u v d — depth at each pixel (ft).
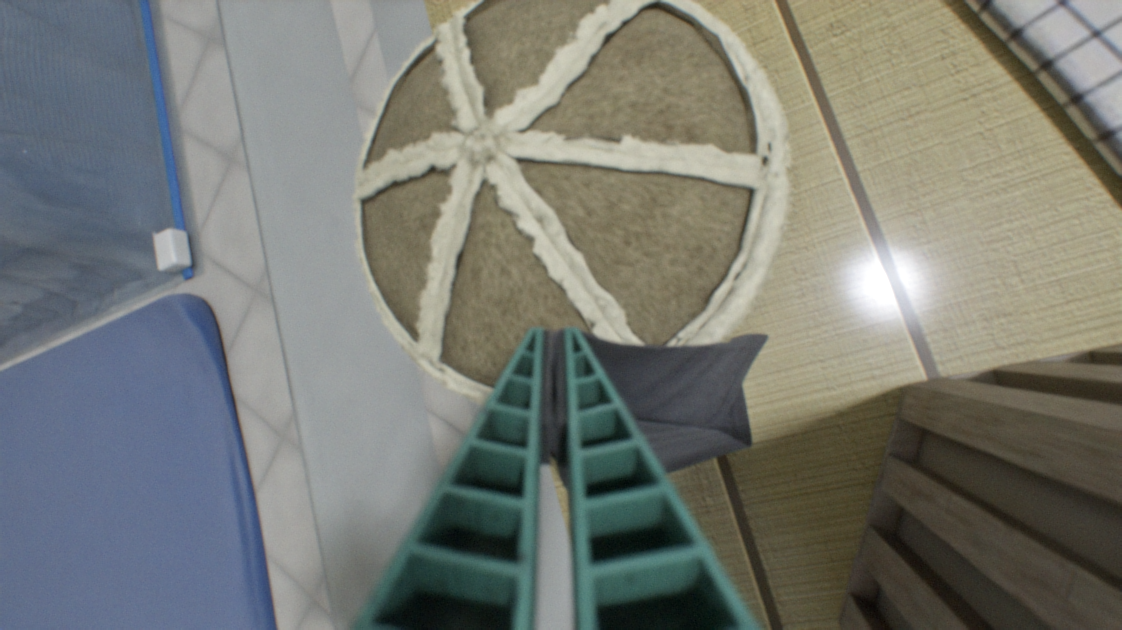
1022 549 0.460
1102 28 0.700
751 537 0.855
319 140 1.252
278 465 1.222
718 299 0.578
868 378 0.815
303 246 1.245
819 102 0.868
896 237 0.815
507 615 0.185
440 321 0.630
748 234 0.572
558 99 0.522
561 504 0.969
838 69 0.862
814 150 0.865
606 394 0.277
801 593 0.824
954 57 0.806
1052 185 0.753
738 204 0.575
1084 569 0.396
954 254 0.788
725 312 0.610
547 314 0.580
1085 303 0.731
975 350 0.770
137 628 1.320
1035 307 0.750
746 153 0.564
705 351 0.594
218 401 1.280
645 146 0.530
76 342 1.500
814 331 0.845
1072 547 0.452
